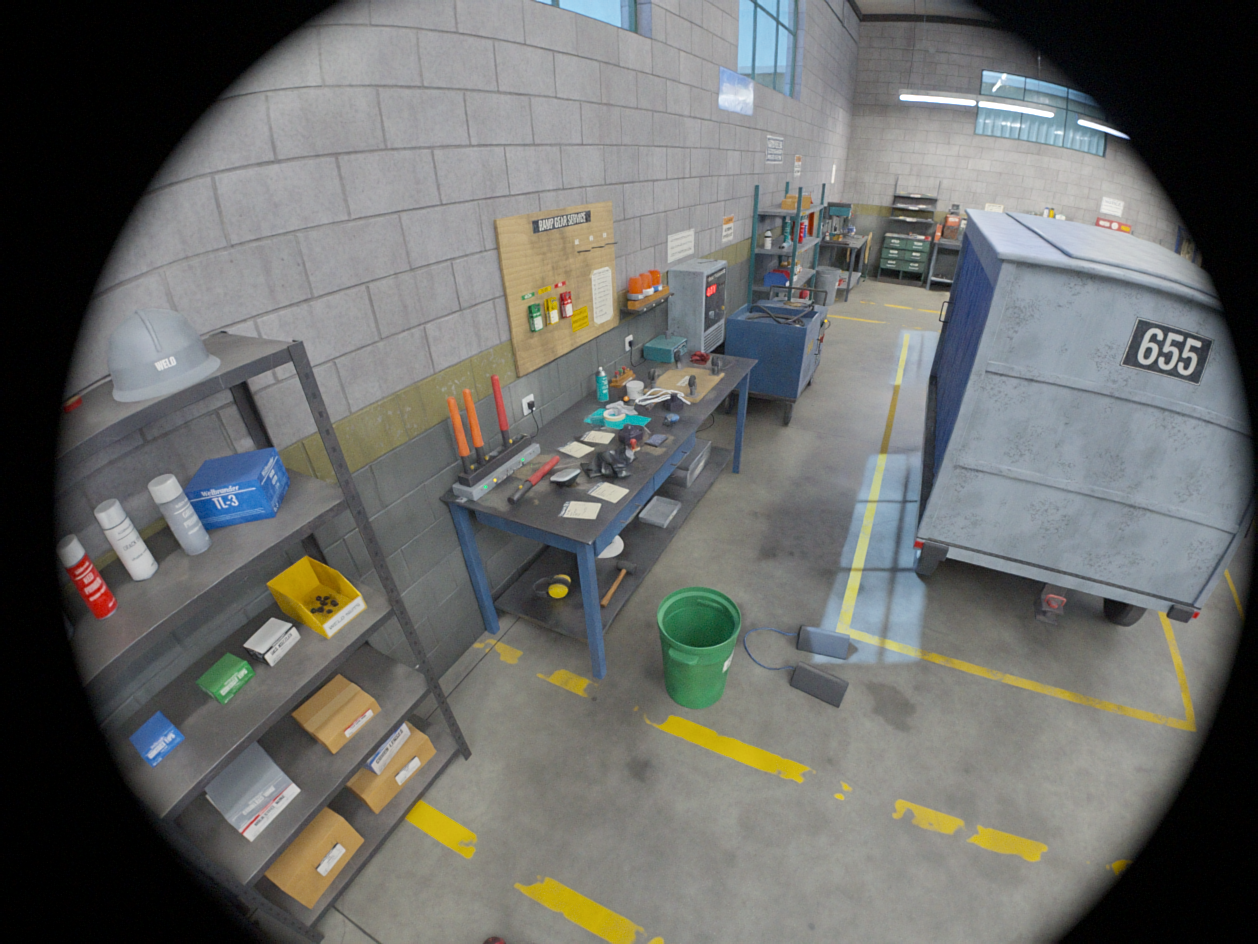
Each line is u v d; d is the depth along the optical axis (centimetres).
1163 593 209.4
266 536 119.5
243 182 118.4
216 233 116.8
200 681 124.5
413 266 177.3
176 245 108.4
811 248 803.5
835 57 673.5
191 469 127.4
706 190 387.4
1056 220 312.5
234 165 114.4
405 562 210.1
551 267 243.9
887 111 857.5
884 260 956.9
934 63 779.7
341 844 161.6
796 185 630.3
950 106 808.7
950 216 870.9
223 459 127.8
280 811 140.9
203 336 122.2
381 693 178.5
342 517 177.3
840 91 751.0
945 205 901.6
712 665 212.3
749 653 257.2
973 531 238.6
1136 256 190.7
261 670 135.8
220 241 118.5
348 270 155.3
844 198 971.9
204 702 125.7
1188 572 199.0
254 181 121.0
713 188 398.4
